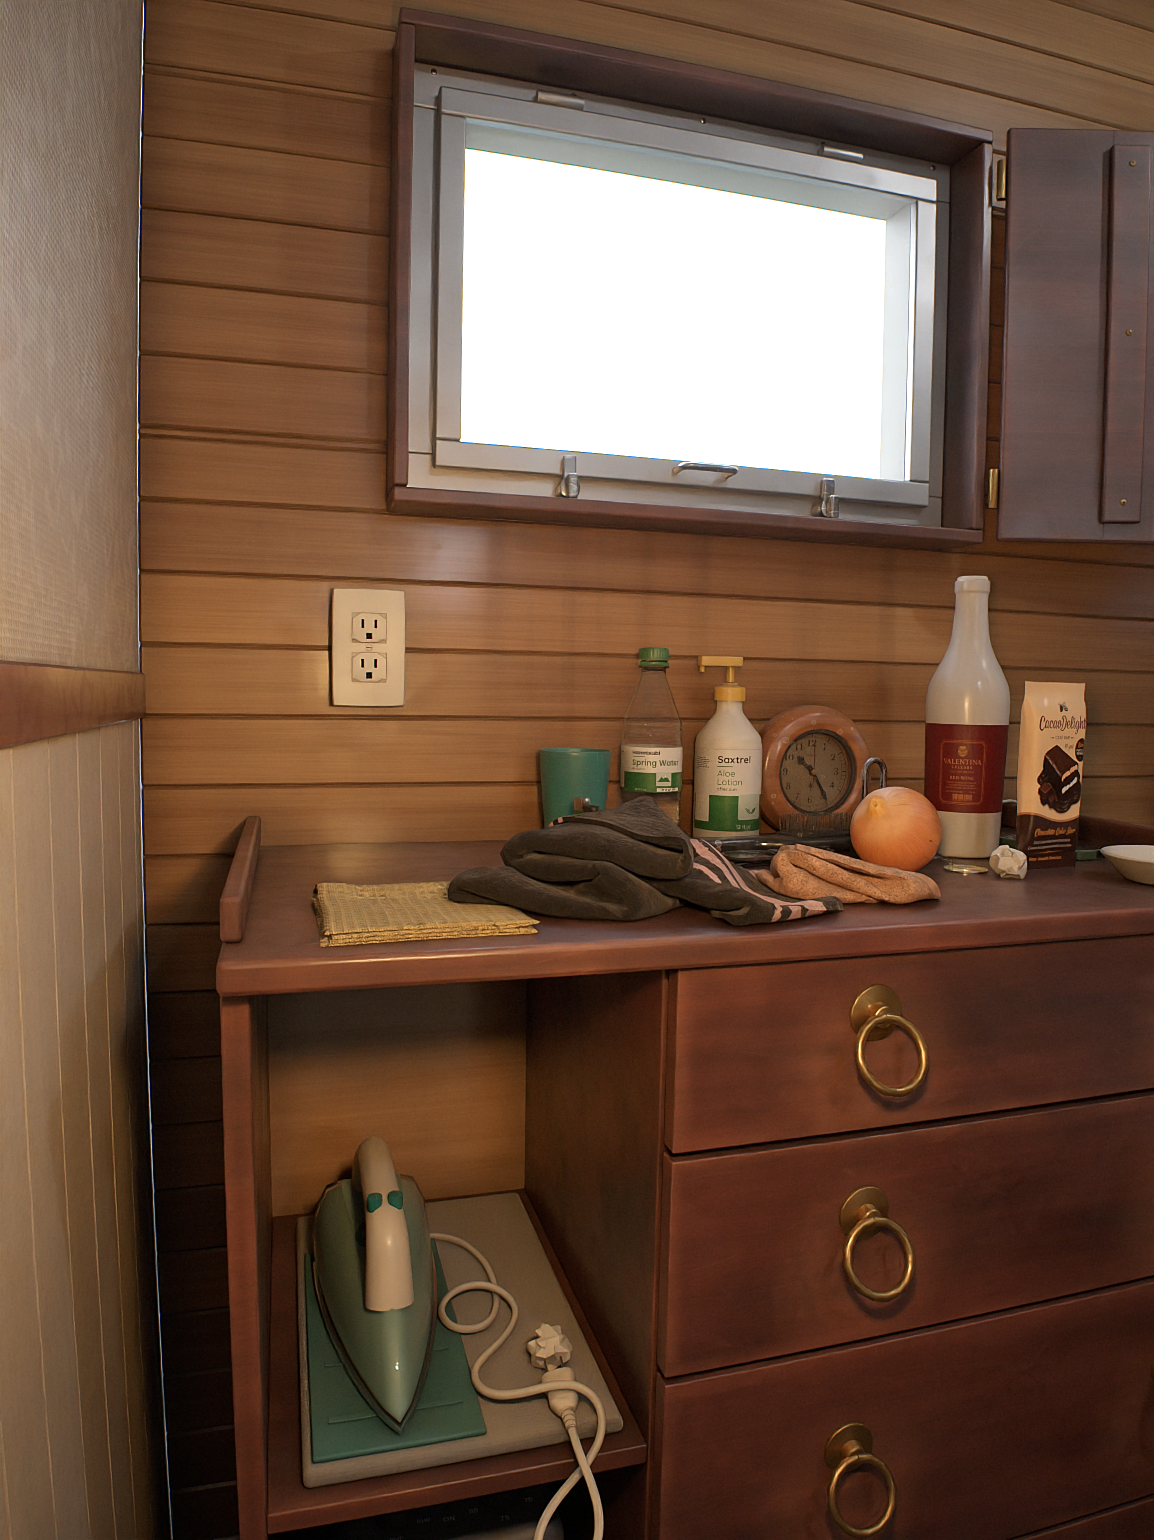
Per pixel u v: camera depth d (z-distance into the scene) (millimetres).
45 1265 558
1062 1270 783
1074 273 1083
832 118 1055
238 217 946
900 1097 723
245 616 978
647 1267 715
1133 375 1079
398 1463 678
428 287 990
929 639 1194
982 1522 785
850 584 1158
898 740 1194
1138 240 1067
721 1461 709
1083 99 1195
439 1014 1055
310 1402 727
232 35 926
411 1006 1046
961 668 976
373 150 972
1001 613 1220
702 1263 689
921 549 1183
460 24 920
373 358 990
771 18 1074
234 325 951
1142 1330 814
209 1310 1026
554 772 986
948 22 1135
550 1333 786
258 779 994
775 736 1084
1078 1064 768
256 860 866
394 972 600
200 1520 1039
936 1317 751
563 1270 941
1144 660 1288
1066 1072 765
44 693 559
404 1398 703
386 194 979
